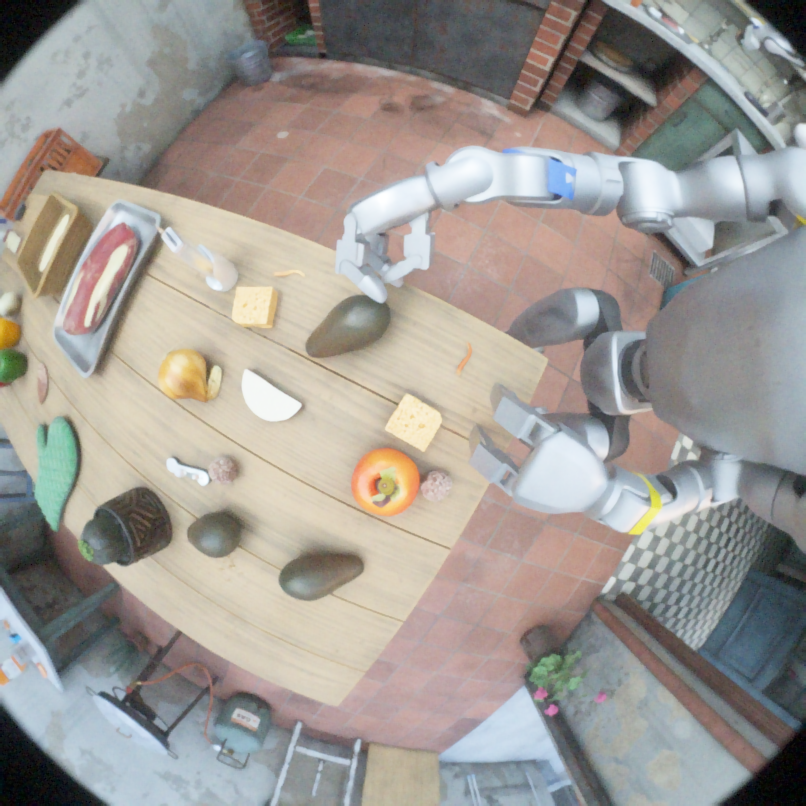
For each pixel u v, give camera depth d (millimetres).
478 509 1146
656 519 237
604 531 1179
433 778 889
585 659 970
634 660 739
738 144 487
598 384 418
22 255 276
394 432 361
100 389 356
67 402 349
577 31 576
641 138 984
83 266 310
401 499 325
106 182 351
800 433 102
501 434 391
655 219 201
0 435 627
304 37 971
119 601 1031
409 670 1127
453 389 388
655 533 1200
